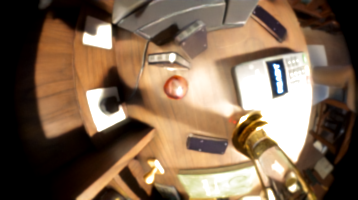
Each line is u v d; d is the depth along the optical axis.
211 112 0.199
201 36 0.108
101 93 0.174
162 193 0.289
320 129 0.548
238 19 0.118
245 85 0.145
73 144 0.113
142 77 0.223
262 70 0.132
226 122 0.194
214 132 0.205
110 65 0.214
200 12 0.102
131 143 0.170
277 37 0.123
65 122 0.109
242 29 0.150
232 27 0.148
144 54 0.206
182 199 0.298
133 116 0.253
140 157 0.285
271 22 0.115
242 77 0.144
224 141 0.190
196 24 0.089
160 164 0.267
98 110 0.161
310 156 0.635
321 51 0.150
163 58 0.105
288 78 0.119
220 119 0.197
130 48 0.218
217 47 0.172
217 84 0.186
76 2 0.075
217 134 0.204
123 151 0.142
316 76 0.179
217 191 0.215
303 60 0.097
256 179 0.198
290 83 0.118
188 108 0.209
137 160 0.291
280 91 0.128
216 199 0.242
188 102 0.207
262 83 0.136
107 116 0.180
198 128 0.212
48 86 0.075
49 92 0.077
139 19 0.093
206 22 0.130
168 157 0.251
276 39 0.130
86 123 0.133
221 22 0.131
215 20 0.125
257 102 0.144
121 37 0.220
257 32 0.142
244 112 0.181
